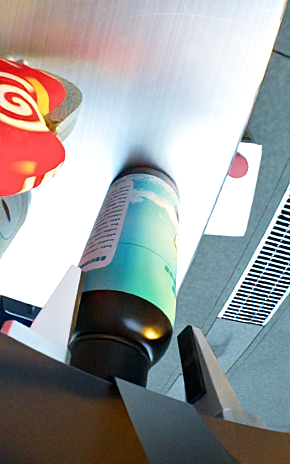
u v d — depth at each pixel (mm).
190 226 190
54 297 78
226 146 161
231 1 121
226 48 134
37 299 243
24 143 69
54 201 191
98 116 160
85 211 193
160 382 1883
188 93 149
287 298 1380
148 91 150
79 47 141
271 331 1516
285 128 973
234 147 161
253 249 1250
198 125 157
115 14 130
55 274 225
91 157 173
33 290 238
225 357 1670
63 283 87
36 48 142
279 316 1451
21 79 86
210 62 139
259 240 1224
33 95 85
